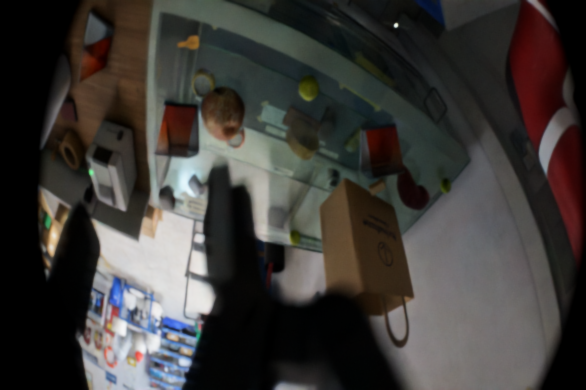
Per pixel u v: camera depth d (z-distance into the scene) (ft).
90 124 1.448
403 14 3.835
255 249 0.178
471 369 1.682
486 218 2.000
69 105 1.161
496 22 2.161
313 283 5.498
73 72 1.025
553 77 0.564
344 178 2.201
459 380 1.770
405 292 1.966
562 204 0.529
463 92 2.451
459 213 2.374
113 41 1.077
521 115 0.860
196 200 2.218
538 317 1.113
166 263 9.978
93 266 0.186
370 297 2.322
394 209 2.543
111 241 8.537
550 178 0.636
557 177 0.562
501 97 2.173
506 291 1.574
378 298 2.396
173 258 9.629
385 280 1.861
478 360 1.642
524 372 1.049
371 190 2.277
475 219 2.141
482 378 1.510
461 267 2.200
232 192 0.220
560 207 0.555
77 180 1.626
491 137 2.009
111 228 1.763
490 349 1.551
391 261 2.046
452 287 2.253
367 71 1.528
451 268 2.331
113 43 1.087
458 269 2.233
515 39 0.769
